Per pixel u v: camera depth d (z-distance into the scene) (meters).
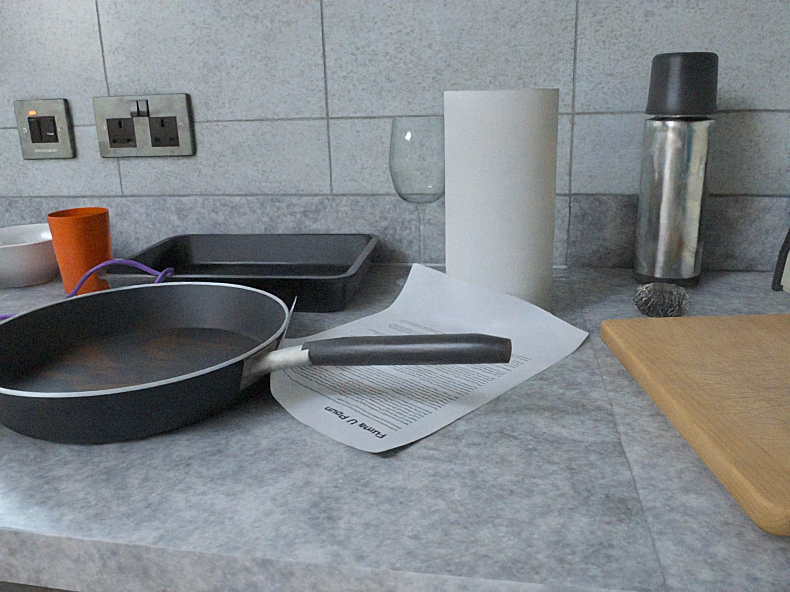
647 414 0.474
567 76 0.804
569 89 0.808
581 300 0.730
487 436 0.452
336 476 0.410
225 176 0.918
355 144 0.874
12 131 0.953
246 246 0.906
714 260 0.827
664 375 0.495
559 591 0.315
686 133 0.699
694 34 0.766
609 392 0.511
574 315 0.683
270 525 0.365
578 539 0.346
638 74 0.790
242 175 0.913
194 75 0.883
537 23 0.792
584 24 0.784
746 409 0.439
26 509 0.383
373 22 0.824
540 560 0.331
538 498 0.382
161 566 0.354
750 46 0.760
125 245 0.963
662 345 0.552
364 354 0.448
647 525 0.356
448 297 0.672
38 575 0.373
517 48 0.804
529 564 0.329
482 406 0.495
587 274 0.829
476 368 0.561
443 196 0.863
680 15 0.763
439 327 0.659
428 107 0.844
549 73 0.807
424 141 0.857
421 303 0.701
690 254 0.739
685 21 0.764
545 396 0.508
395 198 0.874
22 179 0.974
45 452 0.446
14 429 0.461
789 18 0.744
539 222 0.623
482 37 0.807
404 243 0.890
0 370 0.543
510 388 0.521
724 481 0.382
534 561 0.331
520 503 0.378
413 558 0.336
